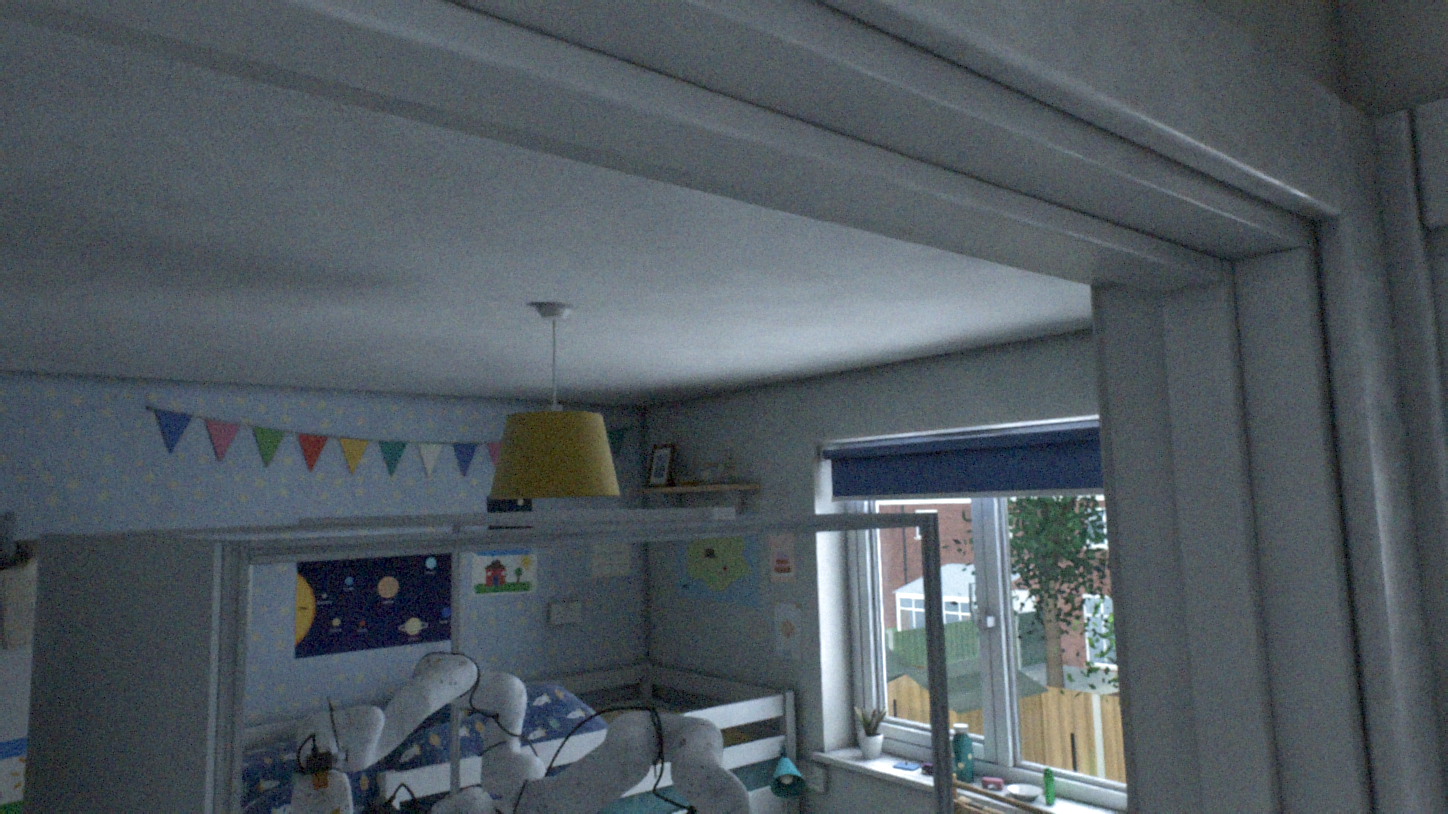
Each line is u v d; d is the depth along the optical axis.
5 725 2.441
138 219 1.503
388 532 3.632
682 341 2.728
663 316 2.363
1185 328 0.467
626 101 0.236
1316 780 0.425
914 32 0.252
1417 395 0.457
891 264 1.905
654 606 4.318
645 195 1.443
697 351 2.912
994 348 2.950
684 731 1.544
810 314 2.387
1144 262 0.412
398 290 2.017
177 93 1.064
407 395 3.732
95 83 1.037
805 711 3.527
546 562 4.048
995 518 3.106
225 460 3.299
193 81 1.036
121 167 1.282
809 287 2.088
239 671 0.760
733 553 3.893
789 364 3.236
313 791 1.687
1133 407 0.498
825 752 3.442
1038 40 0.279
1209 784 0.449
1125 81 0.311
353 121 1.148
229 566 0.763
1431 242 0.468
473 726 2.948
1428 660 0.446
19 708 2.462
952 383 3.069
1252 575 0.441
